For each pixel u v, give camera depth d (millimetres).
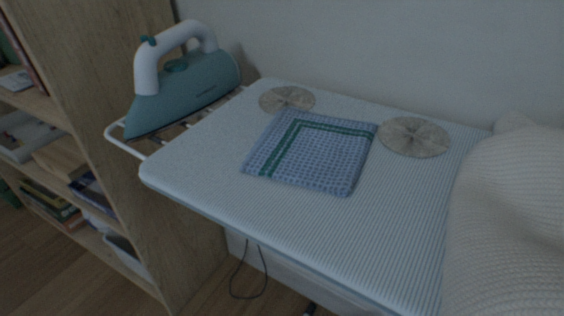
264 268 1244
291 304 1169
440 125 513
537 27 434
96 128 675
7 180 1372
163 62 763
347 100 581
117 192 769
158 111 540
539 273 222
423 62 533
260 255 1123
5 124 1277
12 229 1482
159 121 546
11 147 1202
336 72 628
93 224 1218
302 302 1173
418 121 518
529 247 253
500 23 452
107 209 900
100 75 647
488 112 523
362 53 579
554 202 312
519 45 454
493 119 525
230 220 388
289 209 392
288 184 425
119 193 775
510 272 233
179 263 1065
